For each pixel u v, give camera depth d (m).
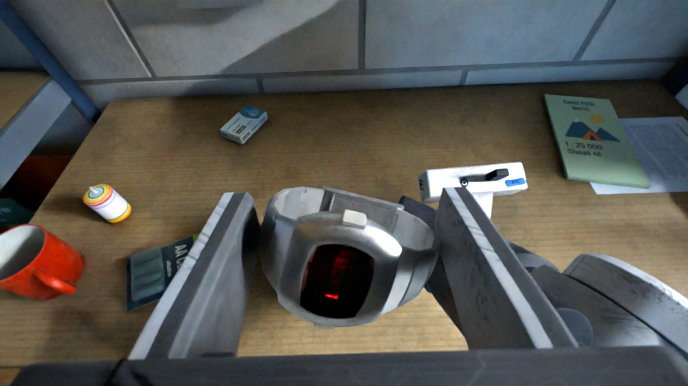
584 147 0.563
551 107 0.629
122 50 0.626
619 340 0.153
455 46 0.628
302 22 0.587
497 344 0.069
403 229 0.126
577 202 0.506
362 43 0.625
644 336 0.151
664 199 0.504
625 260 0.446
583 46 0.635
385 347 0.391
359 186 0.541
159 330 0.059
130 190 0.553
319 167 0.569
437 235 0.111
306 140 0.612
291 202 0.119
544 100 0.649
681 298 0.152
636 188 0.518
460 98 0.671
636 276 0.159
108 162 0.595
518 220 0.490
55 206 0.538
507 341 0.065
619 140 0.570
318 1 0.558
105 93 0.709
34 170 0.817
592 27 0.604
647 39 0.621
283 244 0.087
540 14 0.580
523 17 0.584
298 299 0.088
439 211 0.108
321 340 0.398
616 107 0.636
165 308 0.063
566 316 0.142
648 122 0.607
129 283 0.448
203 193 0.544
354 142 0.604
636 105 0.638
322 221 0.082
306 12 0.572
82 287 0.451
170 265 0.462
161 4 0.559
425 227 0.117
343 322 0.092
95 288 0.449
